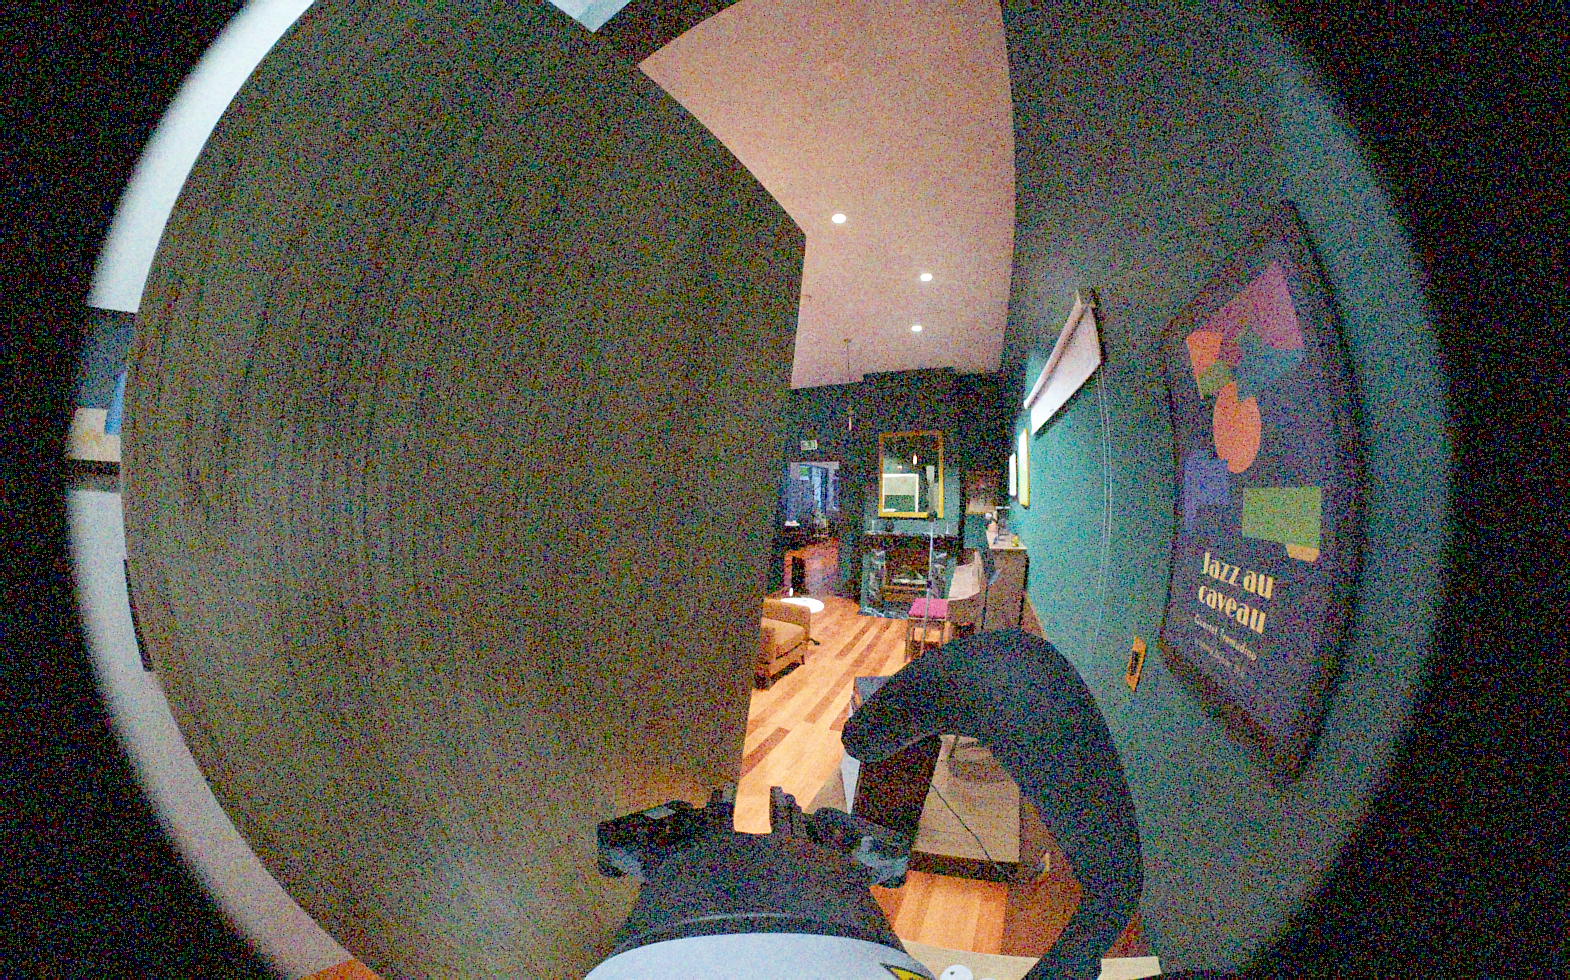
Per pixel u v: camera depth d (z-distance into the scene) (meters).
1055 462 1.642
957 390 4.851
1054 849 0.532
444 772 0.102
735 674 0.327
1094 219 0.635
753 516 0.323
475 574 0.131
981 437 4.669
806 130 1.274
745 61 0.879
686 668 0.265
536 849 0.136
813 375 5.408
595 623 0.191
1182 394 0.405
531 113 0.102
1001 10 0.435
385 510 0.095
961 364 4.428
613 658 0.203
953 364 4.466
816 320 3.546
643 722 0.227
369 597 0.087
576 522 0.178
